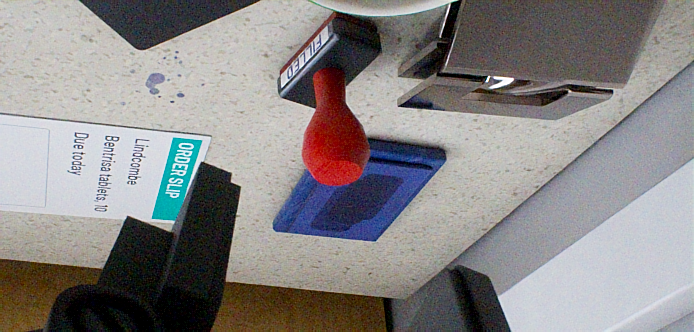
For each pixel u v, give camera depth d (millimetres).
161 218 553
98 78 426
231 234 114
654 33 431
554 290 500
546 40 373
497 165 531
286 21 401
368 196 527
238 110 459
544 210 570
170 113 457
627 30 377
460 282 133
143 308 93
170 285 94
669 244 423
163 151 486
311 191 520
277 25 403
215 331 670
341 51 395
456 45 367
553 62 381
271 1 389
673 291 417
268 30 406
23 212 535
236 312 686
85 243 577
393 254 631
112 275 106
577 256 486
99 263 605
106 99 442
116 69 422
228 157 499
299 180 523
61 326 84
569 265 491
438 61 406
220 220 113
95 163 491
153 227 121
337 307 727
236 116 464
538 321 510
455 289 130
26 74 419
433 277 692
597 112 489
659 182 438
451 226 599
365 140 384
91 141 471
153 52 413
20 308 618
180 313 96
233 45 413
